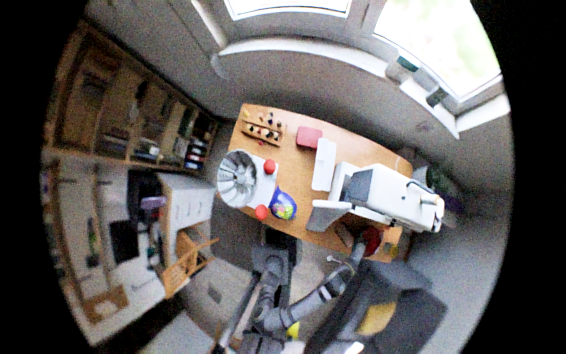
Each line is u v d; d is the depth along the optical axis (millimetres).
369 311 530
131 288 483
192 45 377
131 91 447
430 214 149
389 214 194
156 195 731
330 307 1012
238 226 1362
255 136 581
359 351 495
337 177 436
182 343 824
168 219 737
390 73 234
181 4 162
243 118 577
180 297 1575
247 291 531
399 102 308
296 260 956
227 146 1486
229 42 424
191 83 760
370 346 440
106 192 375
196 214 1131
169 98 770
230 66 535
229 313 1290
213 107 1223
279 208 443
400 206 183
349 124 679
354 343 527
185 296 1529
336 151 507
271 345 269
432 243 508
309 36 331
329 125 522
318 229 462
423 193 164
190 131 1125
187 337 997
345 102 520
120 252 418
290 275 772
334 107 602
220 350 191
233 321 329
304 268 1153
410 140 431
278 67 479
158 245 751
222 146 1505
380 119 473
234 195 562
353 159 486
